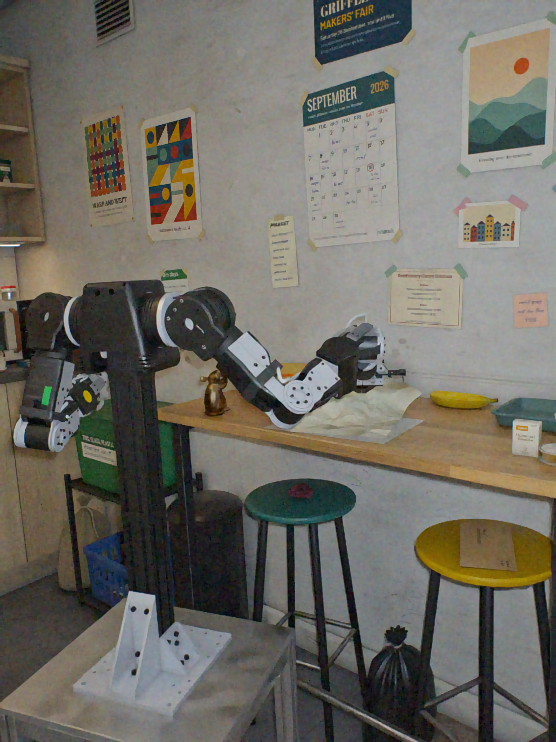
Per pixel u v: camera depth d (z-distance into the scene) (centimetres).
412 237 160.6
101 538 258.0
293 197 183.9
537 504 149.8
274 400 105.4
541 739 135.2
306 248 183.7
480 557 130.0
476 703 167.8
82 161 251.3
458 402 149.5
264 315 198.8
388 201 163.4
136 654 123.1
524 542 136.4
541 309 142.1
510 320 147.2
